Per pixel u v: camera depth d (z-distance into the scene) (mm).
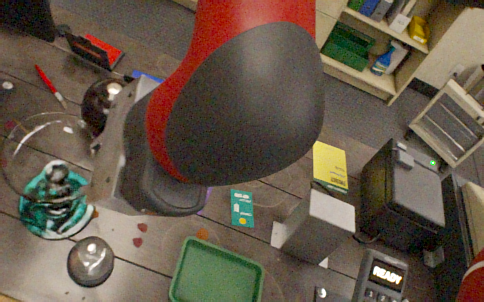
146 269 730
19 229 692
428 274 954
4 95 823
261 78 211
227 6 232
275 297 786
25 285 646
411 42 2587
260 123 213
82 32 1011
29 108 835
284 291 800
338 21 2766
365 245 938
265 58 214
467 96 2499
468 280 529
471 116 2479
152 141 288
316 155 1051
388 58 2819
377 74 2918
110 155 382
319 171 1021
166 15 2672
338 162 1064
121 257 727
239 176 249
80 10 2416
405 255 963
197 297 730
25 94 851
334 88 2863
